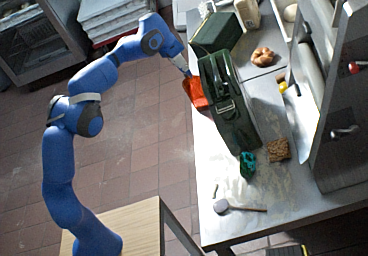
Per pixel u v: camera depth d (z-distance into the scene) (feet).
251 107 6.516
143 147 11.743
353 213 8.302
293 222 5.402
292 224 5.423
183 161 10.878
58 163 5.685
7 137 14.469
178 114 12.083
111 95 13.823
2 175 13.212
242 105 6.046
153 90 13.197
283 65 7.313
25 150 13.608
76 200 5.932
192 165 10.680
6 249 11.077
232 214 5.784
